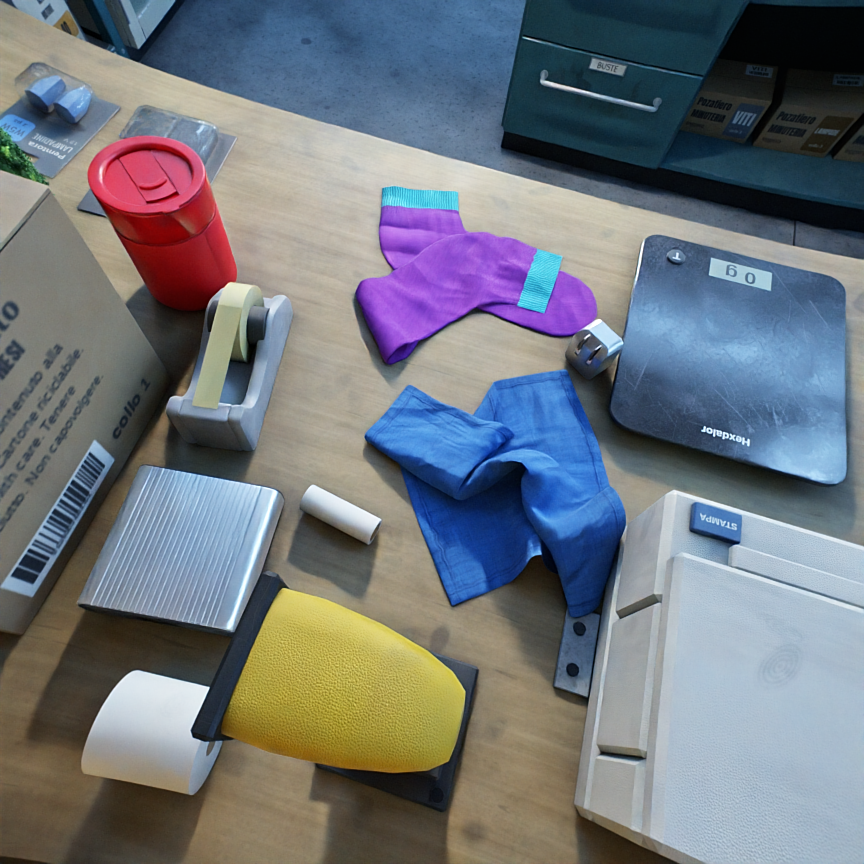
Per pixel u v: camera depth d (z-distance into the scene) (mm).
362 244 595
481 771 396
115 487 464
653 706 316
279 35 2107
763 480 509
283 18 2148
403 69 2084
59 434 389
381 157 652
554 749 406
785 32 1869
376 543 459
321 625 266
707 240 631
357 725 248
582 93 1623
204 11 2118
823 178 1793
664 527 374
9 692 399
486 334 557
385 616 435
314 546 454
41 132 621
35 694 399
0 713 395
